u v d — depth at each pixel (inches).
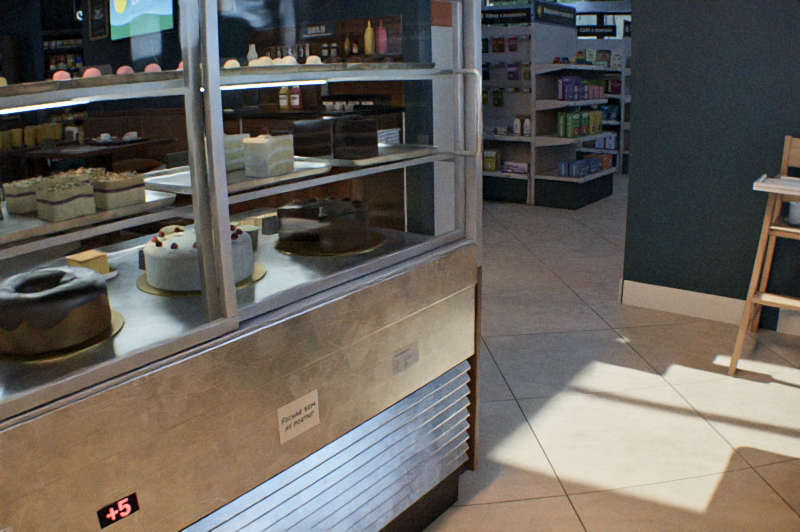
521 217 209.66
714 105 111.19
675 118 116.22
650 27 114.58
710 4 106.75
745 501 67.05
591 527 65.79
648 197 123.09
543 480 74.72
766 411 85.79
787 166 100.72
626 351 108.58
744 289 115.48
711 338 111.89
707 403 89.58
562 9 226.31
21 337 38.35
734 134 110.26
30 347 38.59
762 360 101.80
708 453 77.25
